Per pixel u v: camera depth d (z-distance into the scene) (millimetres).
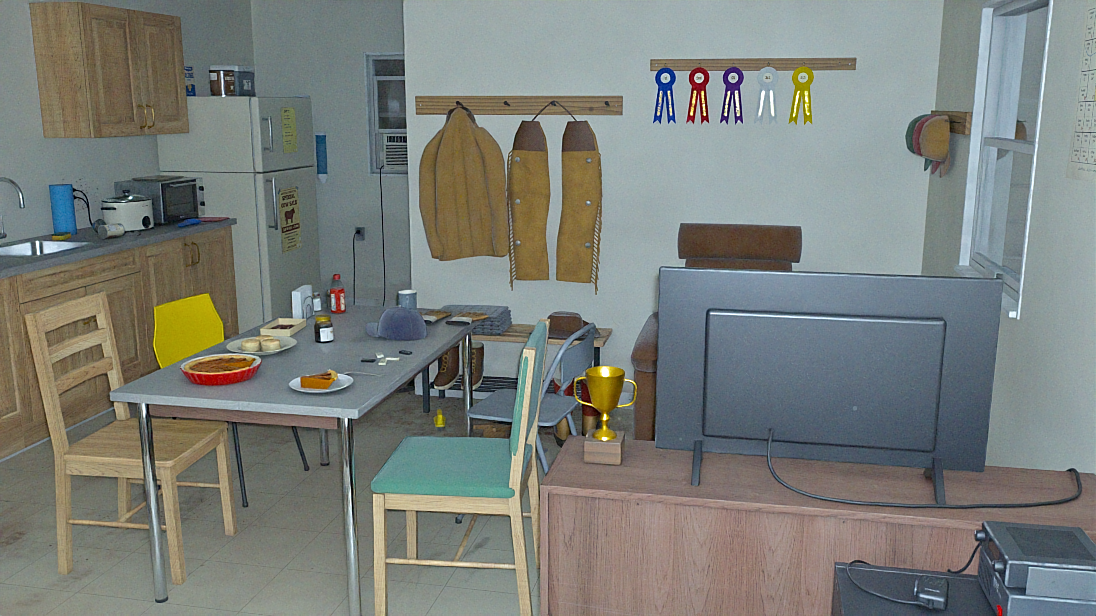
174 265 5603
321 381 3008
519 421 2908
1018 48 3426
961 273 3726
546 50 4926
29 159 5226
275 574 3389
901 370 2070
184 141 6187
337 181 7557
